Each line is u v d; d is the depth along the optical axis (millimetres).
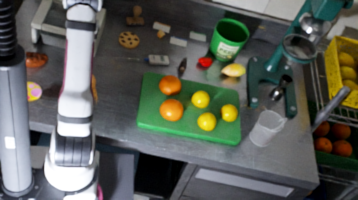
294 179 1278
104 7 1553
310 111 1858
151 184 1575
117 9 1563
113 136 1213
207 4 1543
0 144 730
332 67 1491
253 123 1370
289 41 1354
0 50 564
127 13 1563
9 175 803
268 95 1467
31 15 1439
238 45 1454
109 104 1282
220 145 1283
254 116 1390
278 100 1459
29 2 1475
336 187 2183
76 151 810
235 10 1560
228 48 1464
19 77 603
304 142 1370
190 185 1373
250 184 1345
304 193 1336
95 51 1361
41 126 1195
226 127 1309
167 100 1286
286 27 1587
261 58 1556
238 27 1525
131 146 1230
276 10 1576
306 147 1359
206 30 1609
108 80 1340
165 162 1649
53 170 853
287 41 1352
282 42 1319
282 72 1534
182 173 1322
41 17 1319
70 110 778
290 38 1354
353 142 1828
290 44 1345
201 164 1267
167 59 1439
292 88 1493
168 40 1524
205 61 1469
